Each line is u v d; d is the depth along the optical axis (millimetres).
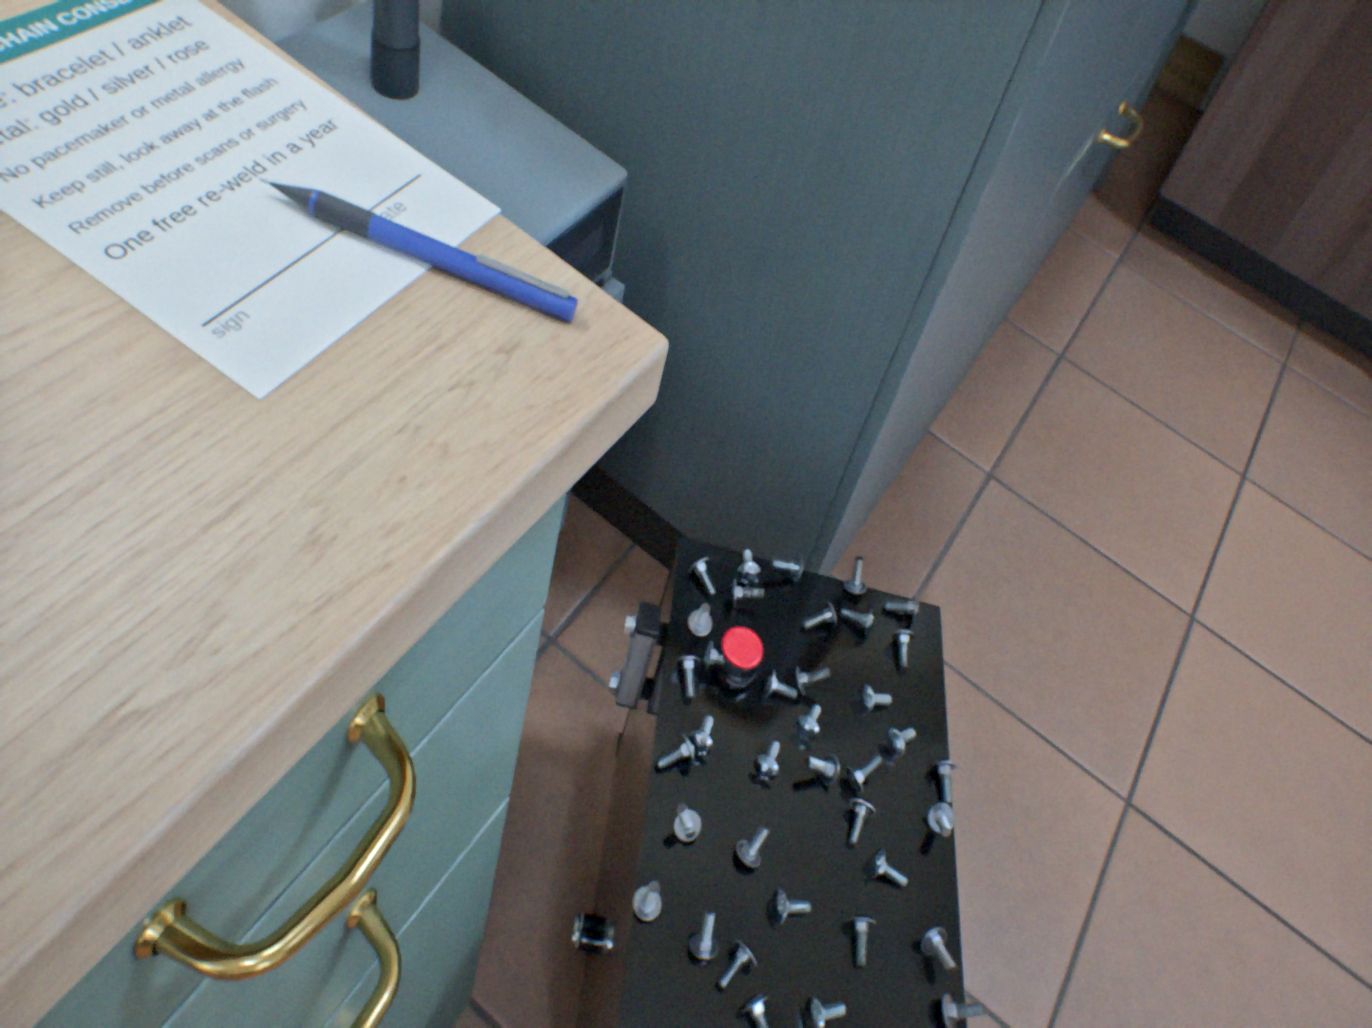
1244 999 1265
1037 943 1240
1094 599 1567
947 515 1593
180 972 443
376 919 584
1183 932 1294
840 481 1164
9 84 479
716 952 772
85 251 436
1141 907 1299
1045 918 1260
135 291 431
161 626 355
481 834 734
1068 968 1234
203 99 505
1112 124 1686
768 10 951
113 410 398
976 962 1209
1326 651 1619
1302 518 1781
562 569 1373
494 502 416
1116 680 1490
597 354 474
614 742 1252
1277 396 1957
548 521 550
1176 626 1576
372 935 581
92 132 475
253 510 388
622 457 1338
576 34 1074
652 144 1086
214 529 380
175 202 464
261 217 471
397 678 484
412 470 414
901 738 899
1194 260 2153
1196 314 2047
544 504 454
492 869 808
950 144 918
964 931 1226
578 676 1290
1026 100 871
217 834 351
